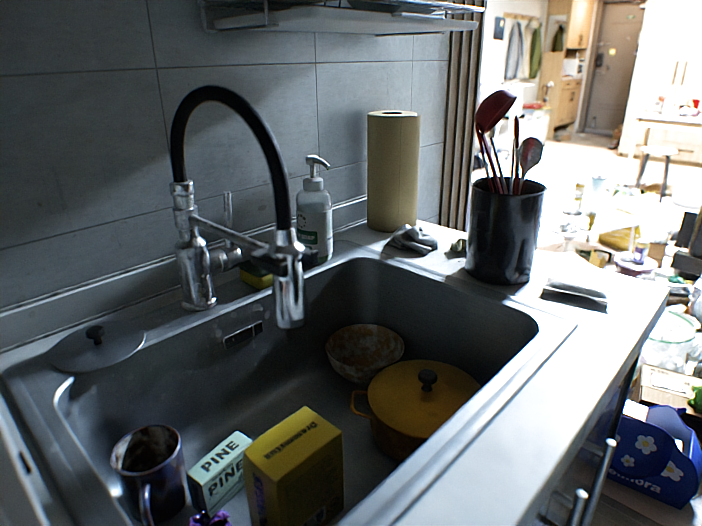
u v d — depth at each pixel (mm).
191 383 657
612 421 794
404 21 630
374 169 922
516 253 706
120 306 679
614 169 5280
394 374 702
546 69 6964
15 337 585
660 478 1296
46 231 588
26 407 478
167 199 698
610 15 7056
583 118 7687
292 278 487
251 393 746
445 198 1292
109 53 585
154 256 708
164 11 620
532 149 742
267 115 787
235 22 619
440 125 1179
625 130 5769
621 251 3060
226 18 628
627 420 1307
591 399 487
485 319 703
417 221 1024
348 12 553
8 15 499
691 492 1257
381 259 829
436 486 391
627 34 6977
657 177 4927
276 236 475
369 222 981
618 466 1353
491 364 718
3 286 569
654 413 1389
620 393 765
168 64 644
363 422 719
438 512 368
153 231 696
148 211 682
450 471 406
